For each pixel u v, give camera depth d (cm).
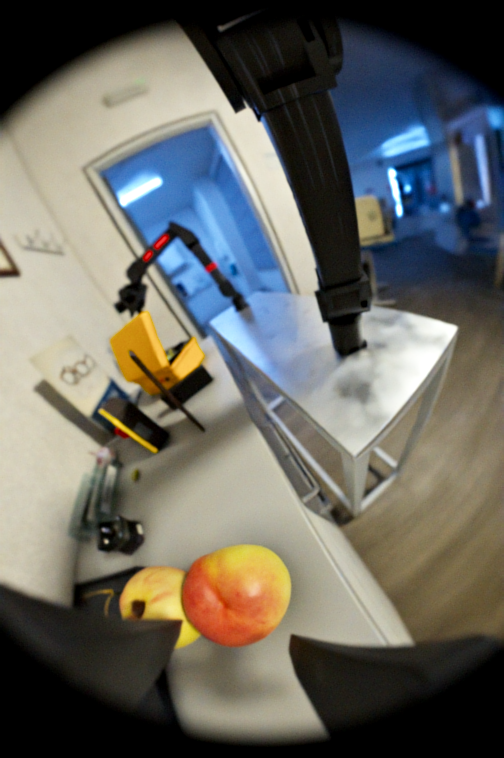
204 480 22.5
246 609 6.3
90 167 45.0
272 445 39.8
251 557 9.7
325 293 20.6
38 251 38.4
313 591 9.5
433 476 62.5
